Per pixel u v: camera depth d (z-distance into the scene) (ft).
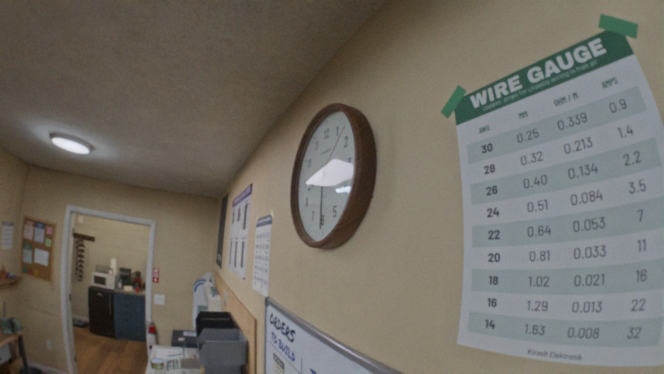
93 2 1.225
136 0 1.342
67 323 5.463
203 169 5.665
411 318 0.958
